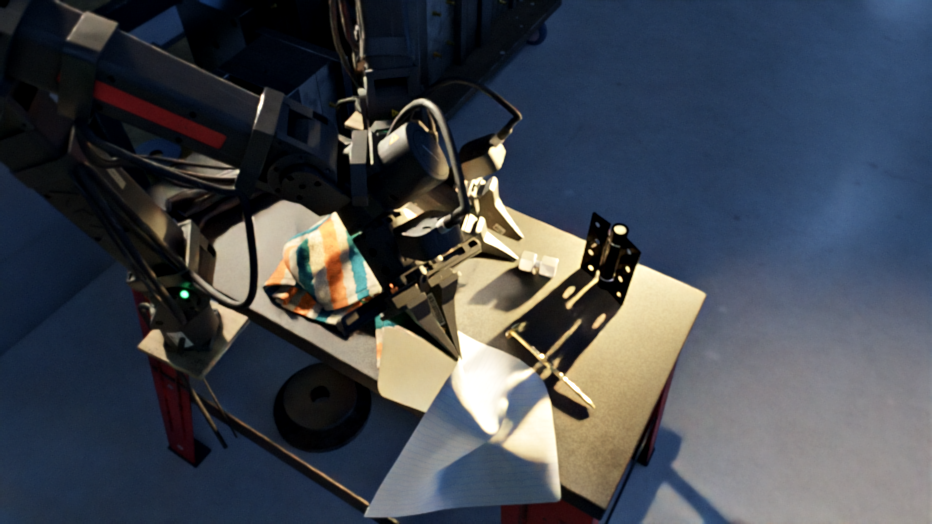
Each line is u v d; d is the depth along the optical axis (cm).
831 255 168.2
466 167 75.0
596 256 83.1
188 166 98.0
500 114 201.2
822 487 130.8
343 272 82.3
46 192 56.9
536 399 74.9
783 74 216.1
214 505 126.9
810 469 133.0
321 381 140.6
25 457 132.2
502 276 86.0
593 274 85.6
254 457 132.9
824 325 154.8
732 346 150.8
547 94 207.7
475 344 79.2
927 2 245.3
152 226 63.8
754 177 185.6
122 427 136.5
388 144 59.9
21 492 127.9
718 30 231.6
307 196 59.0
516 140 193.9
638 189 182.0
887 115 203.6
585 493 68.5
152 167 53.6
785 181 184.8
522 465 70.3
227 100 54.5
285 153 56.5
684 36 229.0
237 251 88.0
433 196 78.7
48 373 144.0
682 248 168.9
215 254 72.8
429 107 56.5
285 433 134.5
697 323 154.6
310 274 81.1
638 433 72.7
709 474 132.1
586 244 83.4
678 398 142.4
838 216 176.7
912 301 159.5
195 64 195.2
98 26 49.6
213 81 54.8
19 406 139.1
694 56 221.7
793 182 184.6
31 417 137.6
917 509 128.3
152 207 64.7
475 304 83.2
